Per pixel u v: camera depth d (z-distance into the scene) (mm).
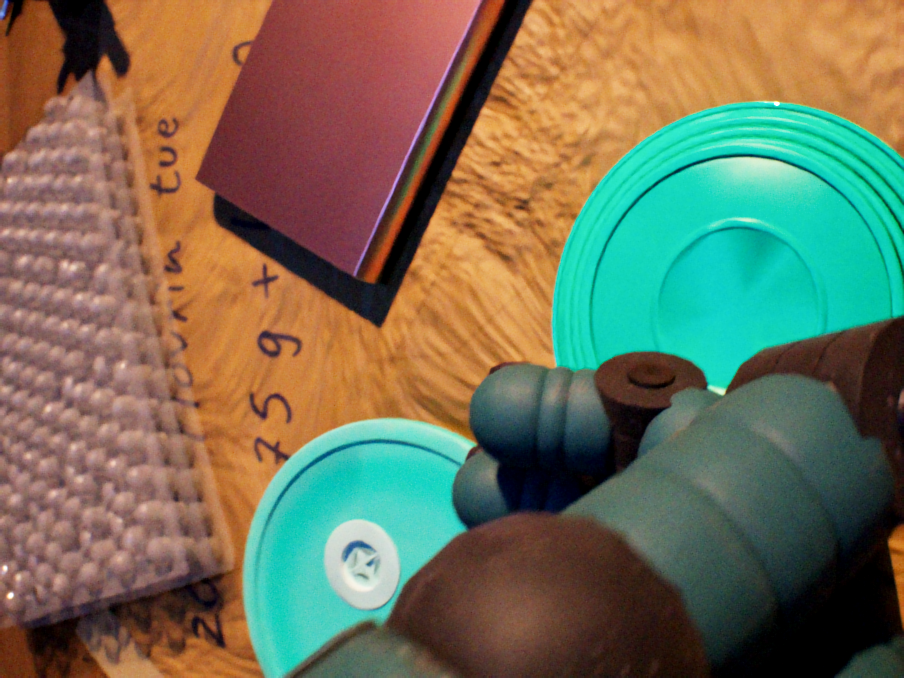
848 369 60
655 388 104
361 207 210
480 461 123
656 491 56
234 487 241
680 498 54
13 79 326
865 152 151
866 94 159
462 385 205
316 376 228
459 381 205
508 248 201
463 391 205
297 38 226
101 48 291
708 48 178
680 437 62
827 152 153
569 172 194
